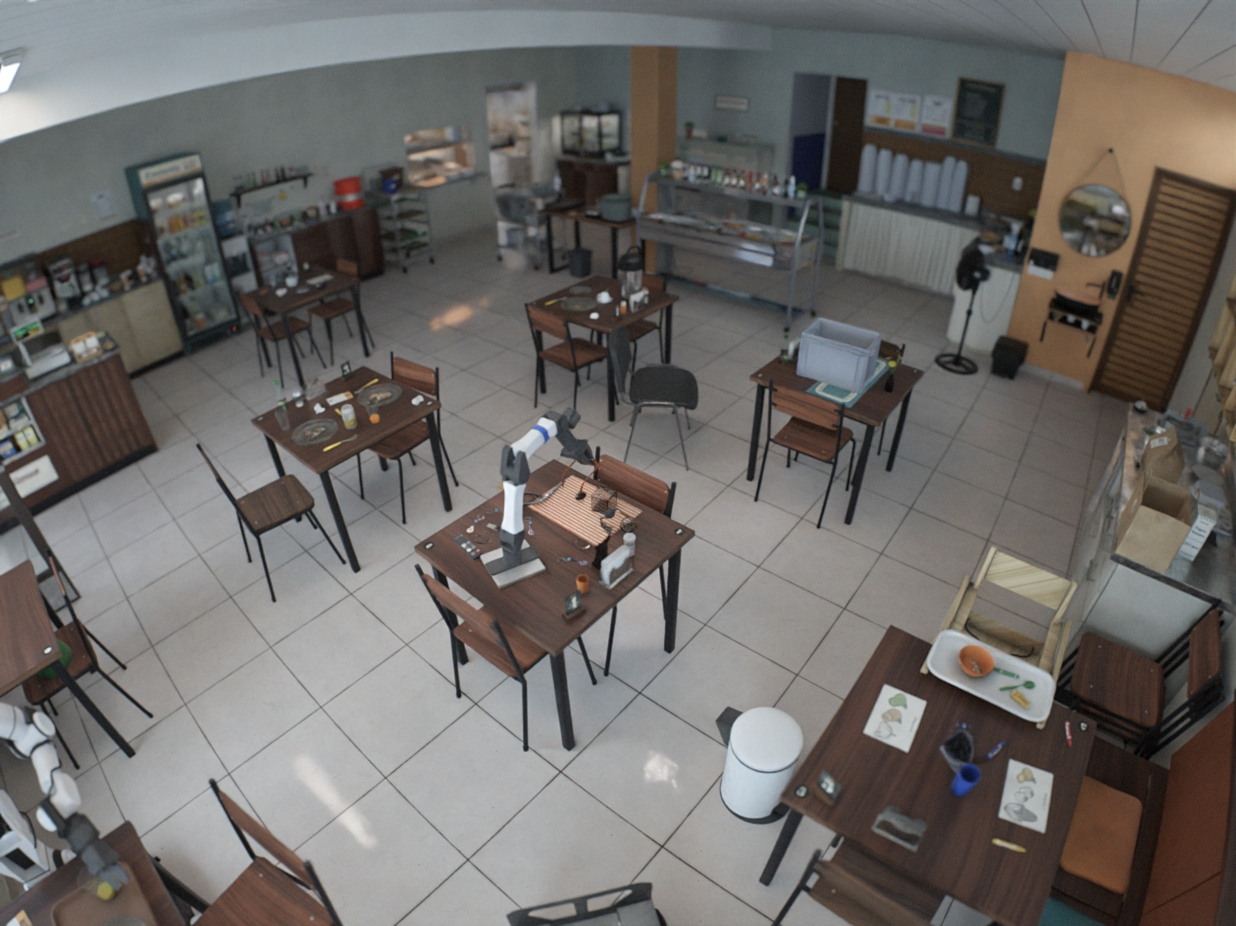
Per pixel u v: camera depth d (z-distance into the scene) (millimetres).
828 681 2856
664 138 6387
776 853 1920
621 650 3044
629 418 4774
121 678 2759
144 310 5389
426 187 7914
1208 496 2399
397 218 7438
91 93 2545
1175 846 1443
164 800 2255
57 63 2200
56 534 3660
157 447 4479
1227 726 1541
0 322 4679
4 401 3392
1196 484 2507
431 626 3160
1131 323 4684
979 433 4583
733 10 4575
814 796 1665
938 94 6324
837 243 8120
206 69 2981
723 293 6604
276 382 3360
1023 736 1756
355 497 4026
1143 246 4345
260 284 6512
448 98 7819
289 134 6416
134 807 2203
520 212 7563
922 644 2094
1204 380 3628
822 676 2881
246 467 4313
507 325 6231
